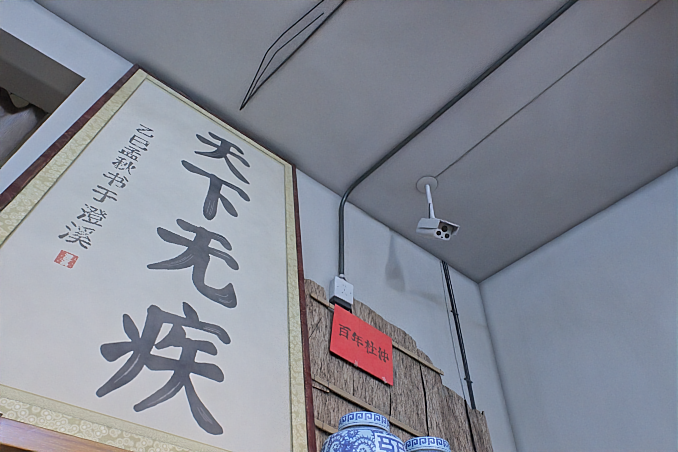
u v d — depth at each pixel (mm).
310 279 1576
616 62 1570
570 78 1615
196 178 1314
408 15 1481
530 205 2037
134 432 675
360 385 1422
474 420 1721
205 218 1197
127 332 791
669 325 1603
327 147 1852
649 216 1855
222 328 947
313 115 1750
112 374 718
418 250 2220
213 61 1611
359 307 1668
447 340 1946
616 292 1812
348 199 2045
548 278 2098
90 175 1025
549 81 1625
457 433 1612
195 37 1553
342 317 1543
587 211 2052
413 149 1846
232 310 1007
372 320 1670
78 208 928
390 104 1708
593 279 1918
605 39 1516
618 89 1639
